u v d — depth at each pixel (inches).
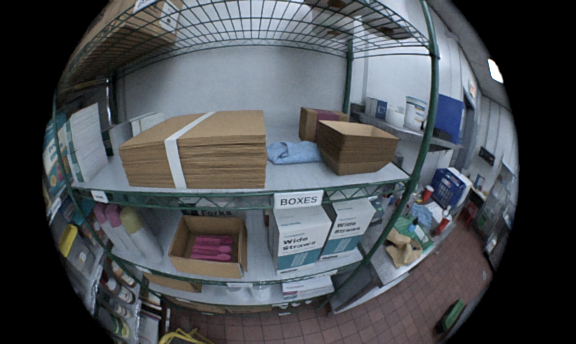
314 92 24.64
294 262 16.55
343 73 23.40
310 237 14.57
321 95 25.04
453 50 16.87
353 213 15.33
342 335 26.08
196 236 21.08
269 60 21.05
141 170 8.48
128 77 15.60
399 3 4.50
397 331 19.49
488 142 32.63
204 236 21.24
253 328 30.13
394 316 26.35
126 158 7.80
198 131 9.33
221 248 19.81
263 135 8.77
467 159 47.92
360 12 7.02
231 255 19.89
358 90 25.23
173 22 10.65
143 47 9.79
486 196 34.88
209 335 24.29
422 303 25.05
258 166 9.75
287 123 26.64
